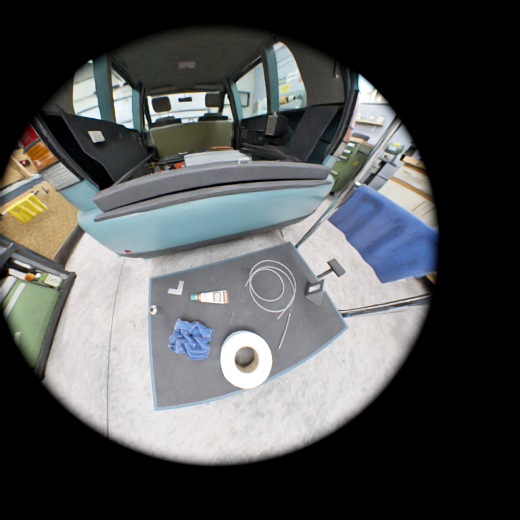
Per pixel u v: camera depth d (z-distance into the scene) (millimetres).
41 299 438
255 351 268
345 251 818
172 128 1065
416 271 120
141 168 671
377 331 394
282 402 304
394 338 334
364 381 266
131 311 613
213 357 282
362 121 723
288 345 283
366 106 628
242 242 947
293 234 982
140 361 438
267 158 815
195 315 368
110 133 402
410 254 134
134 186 284
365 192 209
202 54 438
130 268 822
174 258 873
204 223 419
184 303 396
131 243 408
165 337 319
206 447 206
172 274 474
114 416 249
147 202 321
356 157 884
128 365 417
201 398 207
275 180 396
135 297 674
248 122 1060
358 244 259
